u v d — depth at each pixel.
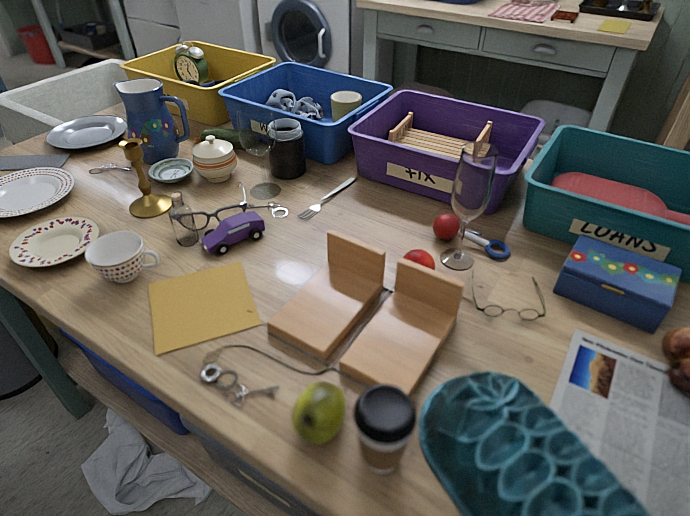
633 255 0.723
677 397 0.599
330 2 2.303
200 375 0.618
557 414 0.580
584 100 2.441
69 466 1.387
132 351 0.656
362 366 0.610
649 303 0.656
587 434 0.560
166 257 0.812
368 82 1.169
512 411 0.505
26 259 0.781
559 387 0.610
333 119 1.157
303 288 0.722
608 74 1.831
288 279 0.769
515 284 0.760
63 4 4.475
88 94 1.753
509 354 0.652
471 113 1.065
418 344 0.638
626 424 0.570
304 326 0.663
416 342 0.641
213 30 2.752
